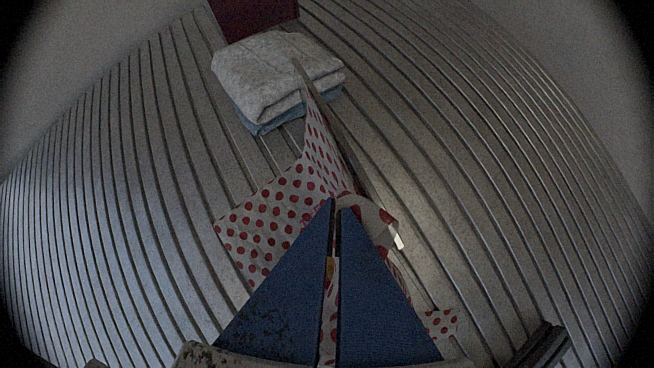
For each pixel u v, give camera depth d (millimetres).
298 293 51
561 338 163
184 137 319
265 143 295
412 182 275
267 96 238
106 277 245
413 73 323
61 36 283
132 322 226
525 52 351
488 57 339
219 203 275
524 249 240
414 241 255
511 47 355
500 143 292
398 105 305
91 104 357
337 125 150
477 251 246
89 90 372
